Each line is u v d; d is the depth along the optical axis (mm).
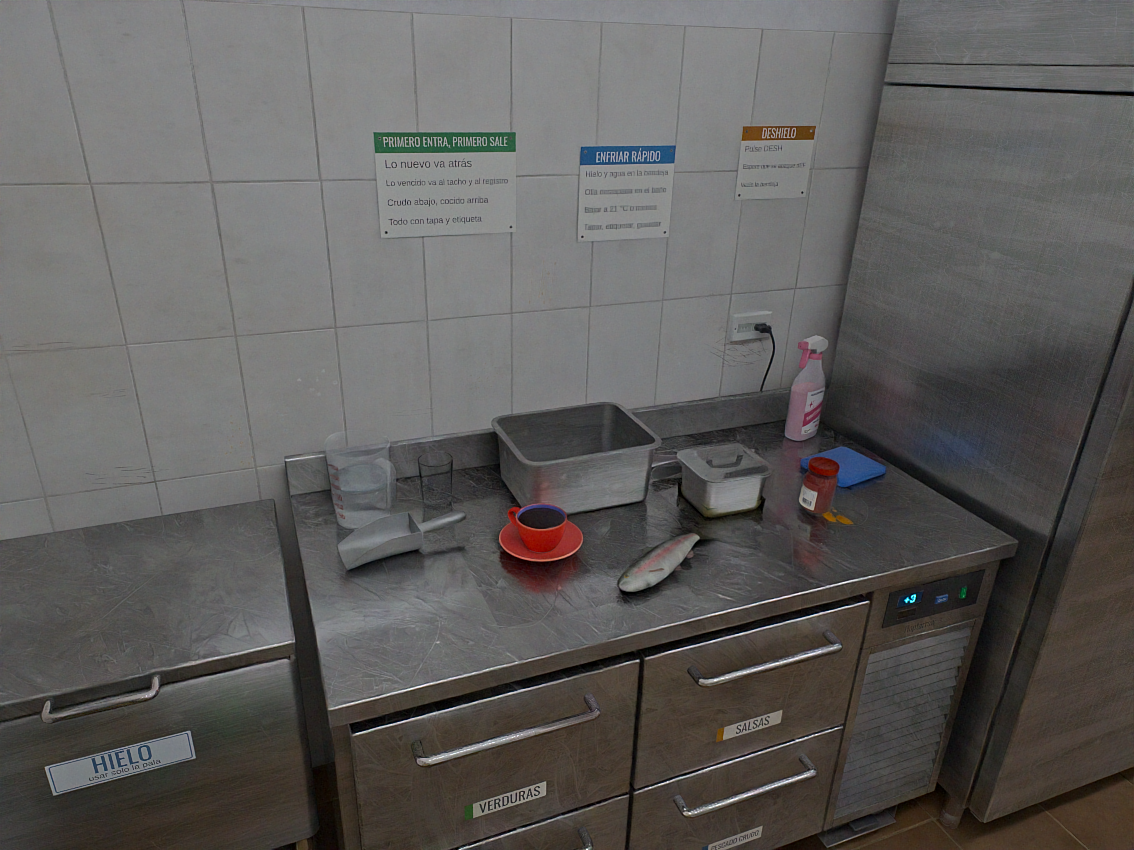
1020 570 1745
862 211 2034
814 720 1684
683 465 1760
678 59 1804
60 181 1470
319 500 1770
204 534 1609
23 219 1472
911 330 1935
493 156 1732
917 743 1925
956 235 1781
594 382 2057
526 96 1713
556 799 1482
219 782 1388
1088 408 1555
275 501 1863
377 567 1545
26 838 1294
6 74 1384
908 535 1706
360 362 1807
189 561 1524
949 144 1769
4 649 1295
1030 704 1800
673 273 2016
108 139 1471
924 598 1695
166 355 1652
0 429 1594
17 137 1423
